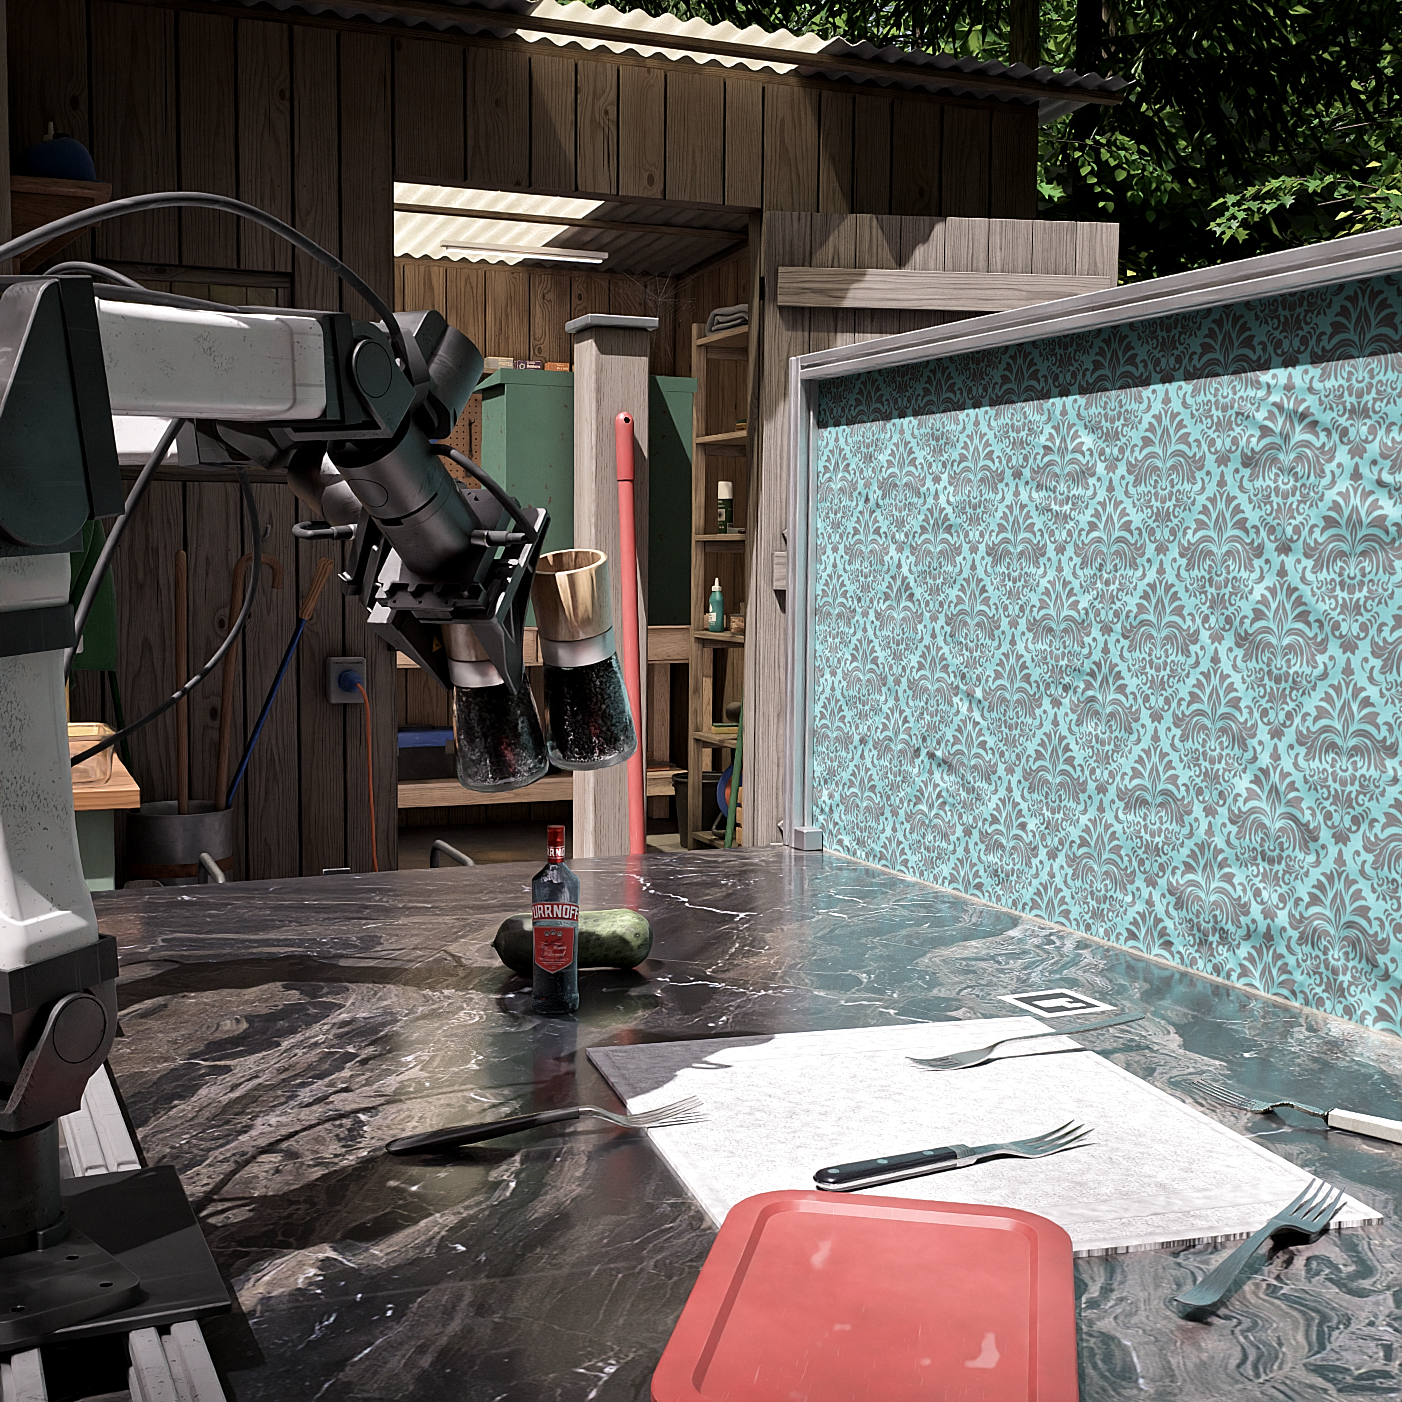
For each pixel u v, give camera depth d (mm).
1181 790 1603
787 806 2273
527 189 4325
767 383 4531
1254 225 18675
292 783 4186
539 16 4121
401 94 4147
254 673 4129
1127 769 1674
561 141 4308
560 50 4292
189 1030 1375
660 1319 863
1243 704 1525
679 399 2652
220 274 4046
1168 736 1618
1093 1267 931
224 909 1840
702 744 6173
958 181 4744
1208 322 1552
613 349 2510
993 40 27194
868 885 2006
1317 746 1446
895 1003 1477
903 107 4660
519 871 2075
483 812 6973
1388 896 1380
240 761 3984
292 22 4042
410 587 1115
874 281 4522
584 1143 1119
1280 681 1483
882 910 1865
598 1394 785
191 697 4078
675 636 6638
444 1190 1035
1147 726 1645
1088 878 1735
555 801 7087
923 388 1992
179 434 1299
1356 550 1401
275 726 4159
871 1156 1088
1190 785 1592
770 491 4557
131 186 3933
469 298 6776
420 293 6701
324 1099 1205
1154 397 1623
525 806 7039
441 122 4189
